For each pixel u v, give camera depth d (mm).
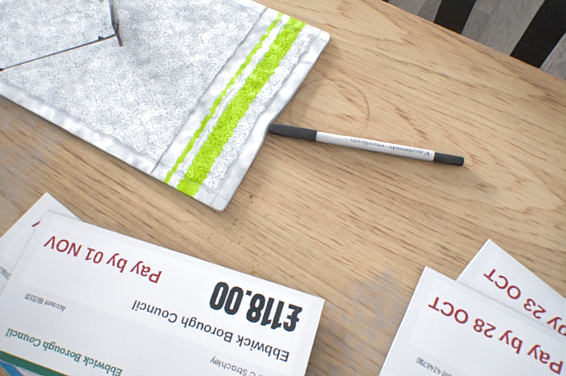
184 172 352
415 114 373
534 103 374
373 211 341
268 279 323
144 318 308
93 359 299
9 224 343
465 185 347
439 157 349
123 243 329
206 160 356
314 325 304
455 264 324
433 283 315
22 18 416
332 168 355
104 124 371
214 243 334
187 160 356
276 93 378
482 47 397
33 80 389
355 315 312
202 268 320
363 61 394
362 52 398
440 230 334
